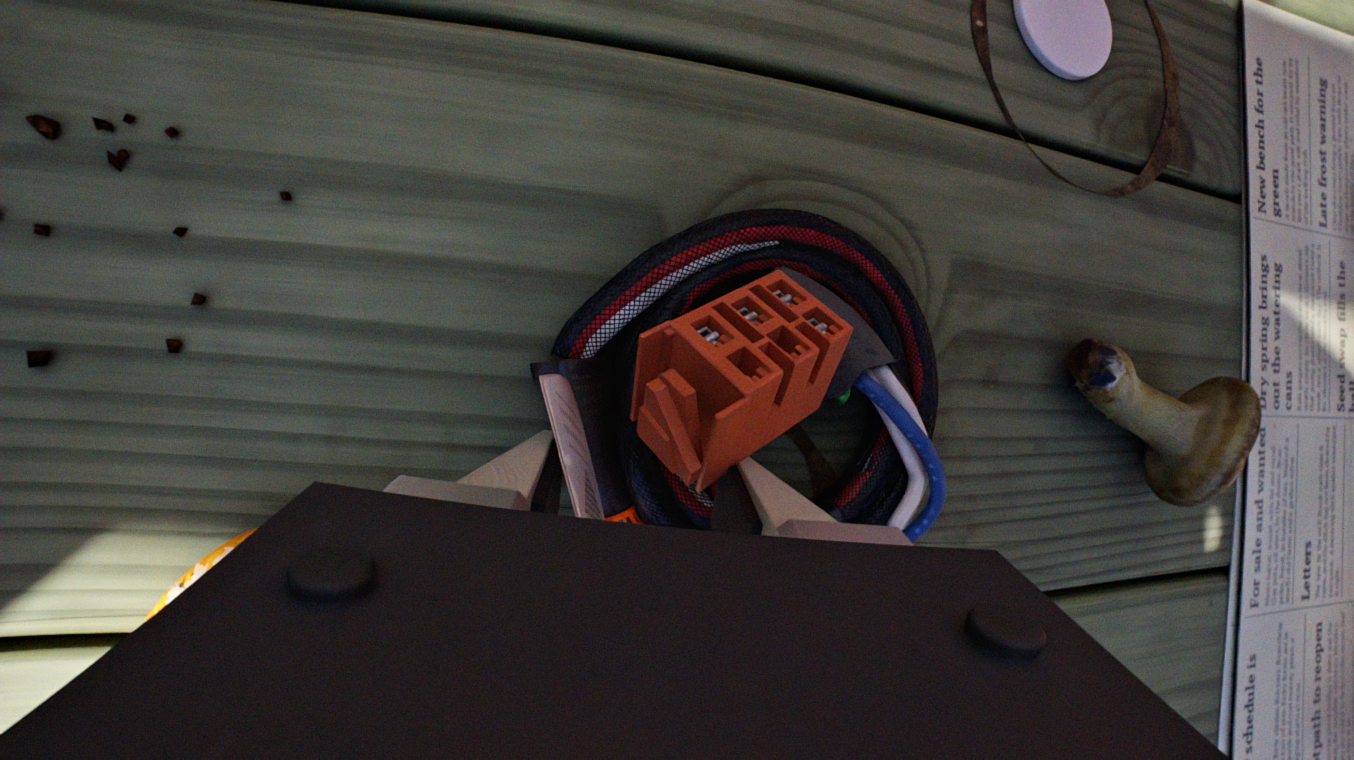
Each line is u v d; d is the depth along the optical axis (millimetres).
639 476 119
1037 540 164
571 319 122
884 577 54
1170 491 158
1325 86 208
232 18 111
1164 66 185
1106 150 176
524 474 90
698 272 124
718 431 95
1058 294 168
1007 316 162
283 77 114
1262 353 193
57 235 102
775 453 142
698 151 138
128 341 105
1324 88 208
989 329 160
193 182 109
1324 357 204
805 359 101
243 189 112
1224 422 149
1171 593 181
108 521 104
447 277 123
